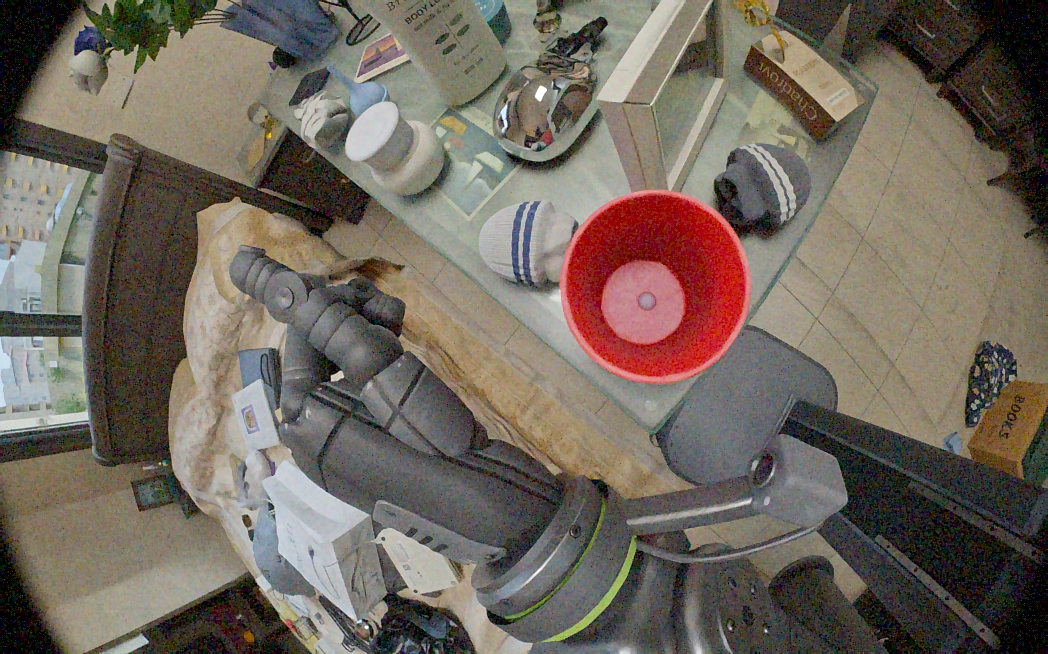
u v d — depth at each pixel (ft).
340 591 1.765
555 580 0.231
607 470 3.307
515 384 3.601
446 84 0.842
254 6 1.611
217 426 3.099
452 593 2.071
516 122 0.730
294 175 2.968
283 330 2.552
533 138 0.744
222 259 2.356
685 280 0.723
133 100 1.226
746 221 0.628
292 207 3.684
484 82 0.900
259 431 2.631
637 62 0.351
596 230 0.564
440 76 0.802
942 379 1.959
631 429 3.241
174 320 2.954
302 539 1.889
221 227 2.395
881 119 2.069
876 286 2.335
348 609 1.901
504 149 0.853
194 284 2.463
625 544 0.256
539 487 0.287
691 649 0.197
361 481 0.227
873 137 2.164
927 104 1.667
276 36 2.121
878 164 2.189
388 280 3.921
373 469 0.227
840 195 2.435
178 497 3.816
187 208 2.383
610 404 3.308
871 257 2.343
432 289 3.914
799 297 2.677
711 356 0.482
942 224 1.871
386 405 0.239
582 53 0.757
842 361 2.511
